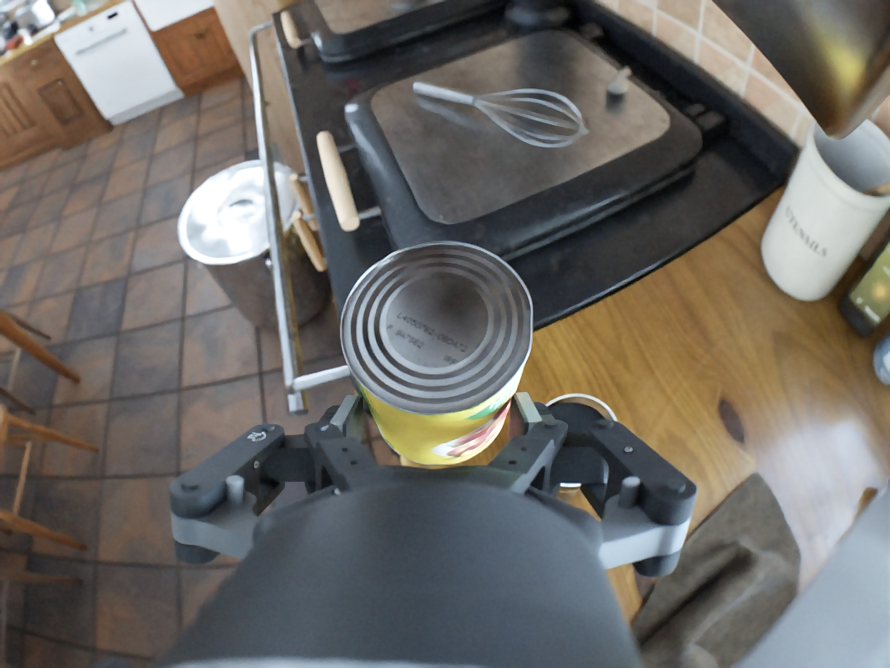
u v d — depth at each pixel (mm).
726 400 239
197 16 2814
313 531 54
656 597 146
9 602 833
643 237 409
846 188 181
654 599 146
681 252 375
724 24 418
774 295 274
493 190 487
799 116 319
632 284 377
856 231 178
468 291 164
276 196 753
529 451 95
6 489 1222
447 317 159
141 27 2811
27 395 1578
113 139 3108
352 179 665
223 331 1580
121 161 2822
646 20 592
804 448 154
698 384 267
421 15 890
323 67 955
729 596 98
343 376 453
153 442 1289
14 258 2401
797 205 248
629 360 322
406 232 500
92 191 2666
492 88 625
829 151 244
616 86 498
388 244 551
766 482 160
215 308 1677
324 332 1443
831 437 139
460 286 167
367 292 180
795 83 77
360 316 172
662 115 457
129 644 722
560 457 106
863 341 167
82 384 1560
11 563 964
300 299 1390
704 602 110
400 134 622
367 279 184
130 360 1595
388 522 51
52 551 1001
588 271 413
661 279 363
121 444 1308
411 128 623
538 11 749
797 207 248
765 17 77
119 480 1196
